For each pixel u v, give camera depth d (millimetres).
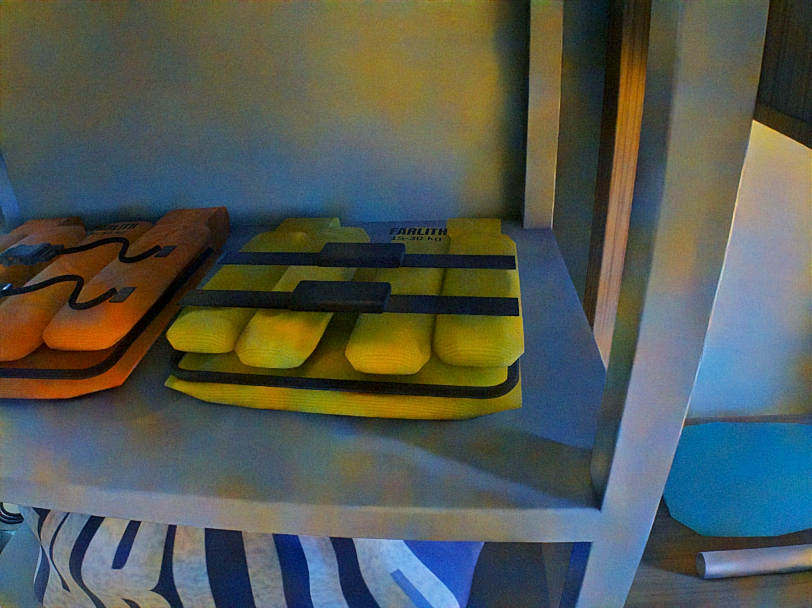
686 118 203
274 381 379
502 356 362
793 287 713
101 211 751
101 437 386
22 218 768
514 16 591
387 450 365
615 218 605
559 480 332
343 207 719
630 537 319
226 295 426
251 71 645
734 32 185
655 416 273
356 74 637
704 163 210
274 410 406
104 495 344
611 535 319
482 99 639
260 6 608
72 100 676
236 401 389
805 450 680
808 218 664
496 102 639
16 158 722
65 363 423
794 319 736
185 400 421
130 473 354
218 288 442
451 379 382
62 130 697
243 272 466
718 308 739
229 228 704
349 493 334
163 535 498
